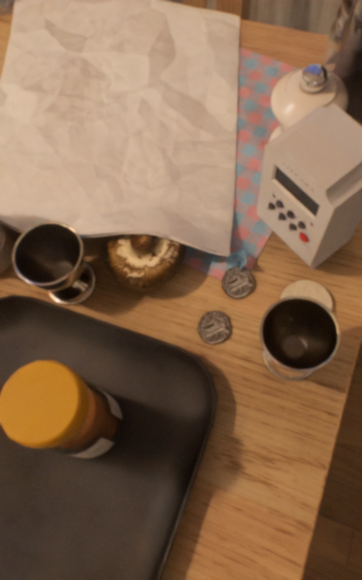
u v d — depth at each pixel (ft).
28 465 1.117
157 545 1.023
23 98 1.531
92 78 1.536
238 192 1.350
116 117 1.473
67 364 1.194
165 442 1.109
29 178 1.418
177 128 1.441
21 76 1.563
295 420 1.123
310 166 0.944
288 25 3.471
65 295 1.250
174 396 1.145
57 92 1.529
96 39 1.596
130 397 1.152
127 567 1.027
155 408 1.138
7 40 1.630
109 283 1.285
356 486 3.281
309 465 1.087
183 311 1.240
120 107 1.486
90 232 1.216
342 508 3.241
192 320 1.229
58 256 1.238
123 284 1.206
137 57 1.551
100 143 1.444
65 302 1.268
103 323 1.183
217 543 1.047
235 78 1.487
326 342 1.070
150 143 1.429
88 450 0.978
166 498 1.060
